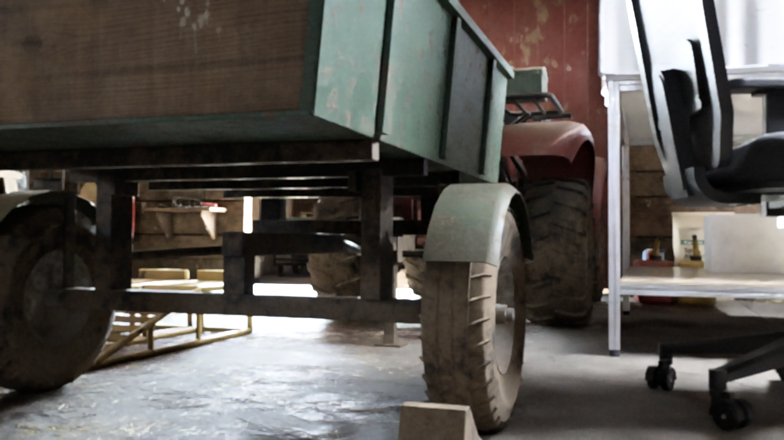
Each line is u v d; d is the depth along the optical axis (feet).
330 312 4.898
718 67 4.656
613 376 6.453
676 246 15.116
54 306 5.737
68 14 3.553
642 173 15.823
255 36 3.240
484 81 6.014
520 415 4.980
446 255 4.037
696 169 5.037
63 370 5.627
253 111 3.231
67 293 5.550
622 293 7.554
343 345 8.206
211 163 4.112
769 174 4.615
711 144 5.005
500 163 10.757
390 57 3.802
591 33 17.144
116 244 5.416
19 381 5.305
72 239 5.666
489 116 6.109
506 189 4.450
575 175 11.321
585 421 4.829
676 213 15.232
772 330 9.954
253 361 7.084
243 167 5.085
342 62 3.345
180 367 6.722
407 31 4.141
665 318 11.407
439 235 4.121
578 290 9.548
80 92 3.516
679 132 5.256
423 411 3.703
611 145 7.637
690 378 6.388
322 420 4.773
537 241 9.577
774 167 4.598
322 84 3.168
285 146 3.974
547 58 17.433
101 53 3.487
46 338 5.604
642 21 6.053
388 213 4.874
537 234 9.556
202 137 3.838
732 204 5.153
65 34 3.555
